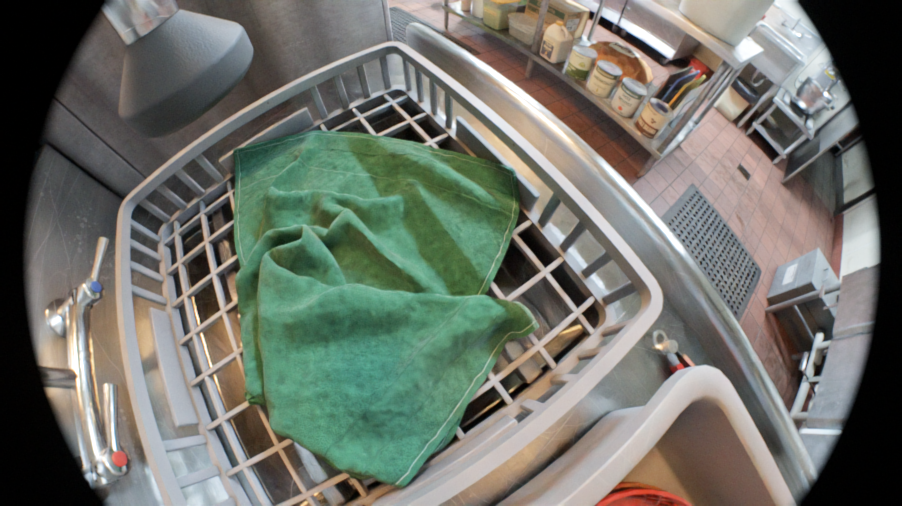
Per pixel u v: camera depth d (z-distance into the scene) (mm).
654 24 1877
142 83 64
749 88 1588
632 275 231
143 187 263
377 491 220
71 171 226
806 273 943
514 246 410
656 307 210
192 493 204
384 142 383
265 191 350
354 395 232
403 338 274
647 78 1473
